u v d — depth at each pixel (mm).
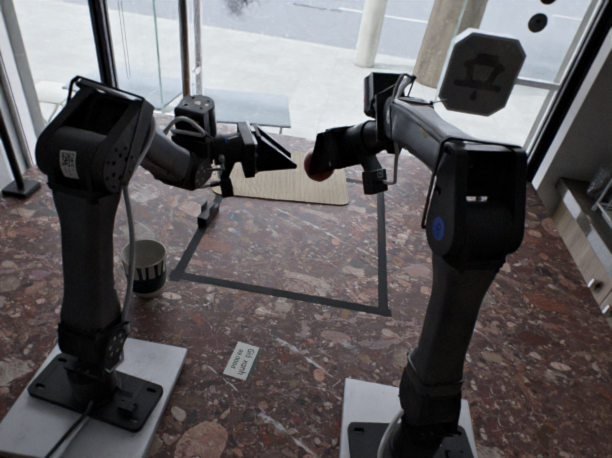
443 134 468
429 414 577
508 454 696
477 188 501
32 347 741
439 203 486
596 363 865
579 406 783
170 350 750
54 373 681
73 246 535
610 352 893
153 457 628
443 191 477
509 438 718
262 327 833
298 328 842
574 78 1225
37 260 897
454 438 678
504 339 885
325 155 836
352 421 690
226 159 821
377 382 770
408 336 860
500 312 944
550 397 790
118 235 986
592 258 1282
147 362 727
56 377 676
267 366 768
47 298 825
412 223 1165
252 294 896
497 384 798
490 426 731
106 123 552
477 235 465
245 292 898
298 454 656
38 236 952
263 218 1101
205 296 876
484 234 466
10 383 687
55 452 601
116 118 557
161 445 642
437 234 490
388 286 964
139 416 644
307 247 1034
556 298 1001
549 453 706
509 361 843
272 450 656
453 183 457
